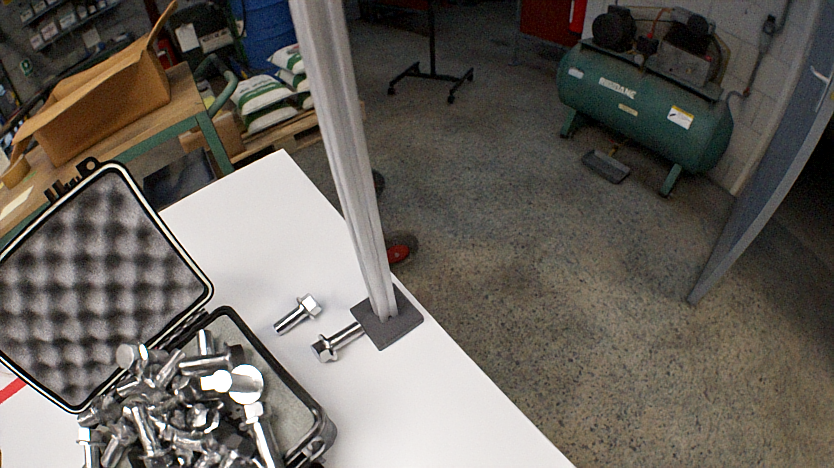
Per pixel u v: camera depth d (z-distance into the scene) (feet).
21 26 6.181
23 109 5.531
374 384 1.025
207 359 0.784
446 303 4.070
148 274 0.852
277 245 1.482
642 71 4.474
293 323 1.154
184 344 0.922
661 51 4.040
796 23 2.273
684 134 4.081
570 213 4.916
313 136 6.990
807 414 1.964
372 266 0.893
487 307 3.974
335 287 1.301
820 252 3.536
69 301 0.667
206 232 1.587
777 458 1.824
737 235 2.882
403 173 5.907
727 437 2.297
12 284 0.515
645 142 4.917
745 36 3.267
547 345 3.542
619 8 4.256
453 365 1.047
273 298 1.284
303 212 1.618
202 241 1.544
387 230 4.995
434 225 4.985
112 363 0.786
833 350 2.311
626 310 3.686
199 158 3.876
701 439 2.401
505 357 3.512
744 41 3.339
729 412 2.484
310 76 0.531
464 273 4.351
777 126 3.474
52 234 0.609
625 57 4.491
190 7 9.395
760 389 2.507
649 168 5.554
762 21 2.830
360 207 0.735
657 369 3.096
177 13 9.166
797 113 2.202
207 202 1.760
